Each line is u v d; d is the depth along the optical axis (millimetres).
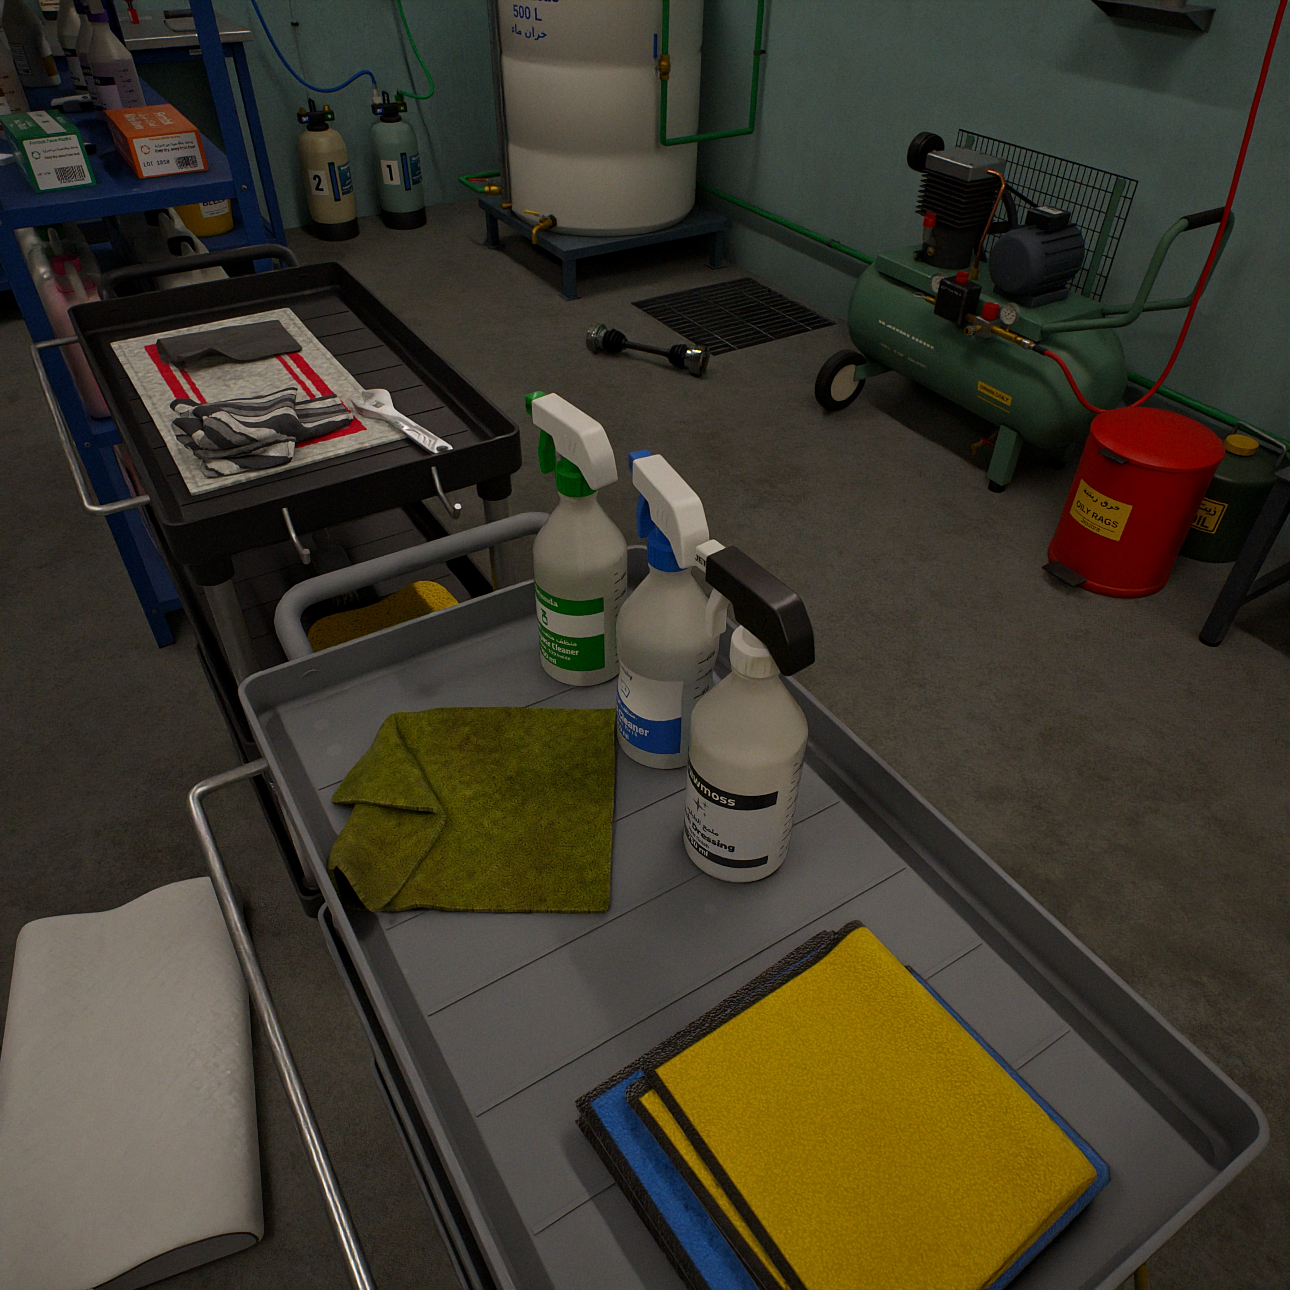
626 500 2770
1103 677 2222
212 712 2096
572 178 3749
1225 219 2227
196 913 1612
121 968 1551
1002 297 2669
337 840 749
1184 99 2470
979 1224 537
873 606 2411
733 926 727
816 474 2895
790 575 2506
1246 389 2582
